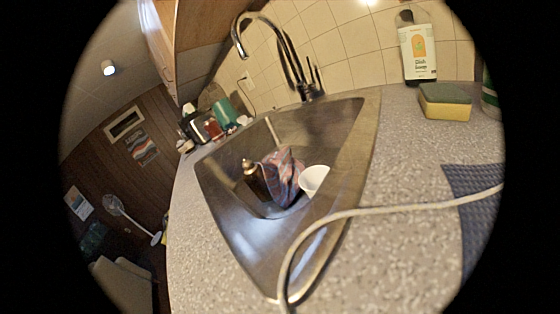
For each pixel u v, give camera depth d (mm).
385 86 276
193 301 54
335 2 210
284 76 508
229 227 108
